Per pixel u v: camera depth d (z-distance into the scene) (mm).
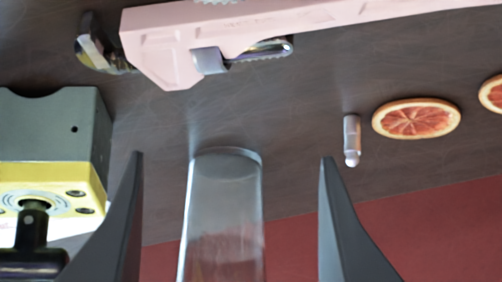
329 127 830
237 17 659
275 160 885
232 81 770
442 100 783
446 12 684
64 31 716
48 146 763
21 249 755
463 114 806
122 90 786
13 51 741
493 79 751
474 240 1256
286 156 878
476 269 1242
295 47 727
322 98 789
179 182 930
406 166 889
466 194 1283
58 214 799
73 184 751
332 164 296
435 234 1285
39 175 755
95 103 776
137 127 839
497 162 878
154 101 800
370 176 908
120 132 847
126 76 768
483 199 1269
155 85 778
